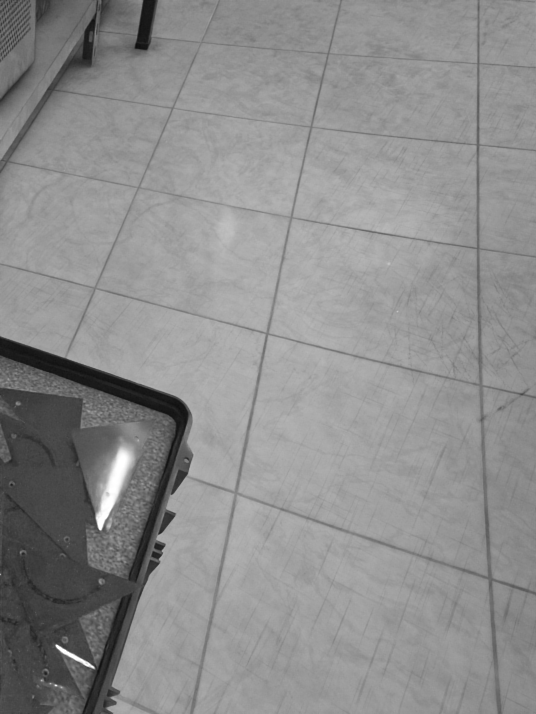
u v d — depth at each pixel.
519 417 0.652
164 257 0.838
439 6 1.157
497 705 0.502
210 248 0.842
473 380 0.683
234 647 0.540
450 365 0.698
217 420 0.678
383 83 1.035
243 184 0.917
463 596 0.551
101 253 0.852
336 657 0.529
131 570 0.455
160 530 0.495
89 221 0.894
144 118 1.042
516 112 0.954
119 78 1.124
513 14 1.115
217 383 0.708
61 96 1.104
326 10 1.193
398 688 0.512
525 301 0.742
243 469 0.641
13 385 0.563
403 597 0.554
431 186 0.877
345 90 1.035
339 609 0.552
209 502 0.622
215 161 0.956
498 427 0.647
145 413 0.534
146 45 1.167
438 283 0.771
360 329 0.738
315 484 0.625
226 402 0.691
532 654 0.522
